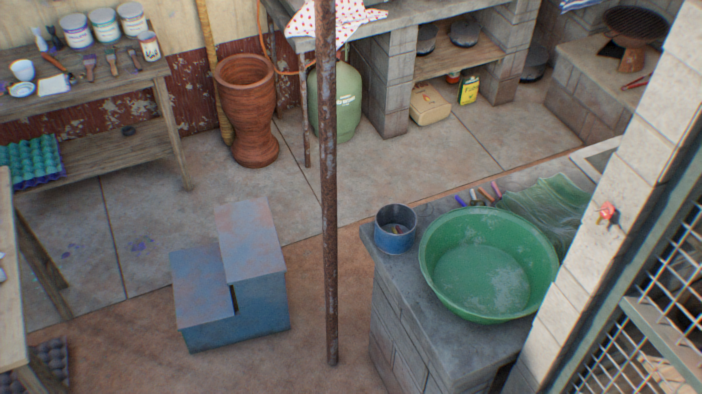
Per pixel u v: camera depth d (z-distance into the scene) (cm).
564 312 132.5
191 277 250.0
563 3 314.7
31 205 307.6
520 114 360.1
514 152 337.2
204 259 256.3
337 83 311.8
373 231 191.3
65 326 260.7
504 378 202.2
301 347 254.5
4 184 212.9
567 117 349.1
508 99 365.3
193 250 259.6
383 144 341.0
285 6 278.4
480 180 323.1
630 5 341.4
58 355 248.2
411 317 172.1
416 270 181.0
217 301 242.0
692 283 144.7
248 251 230.6
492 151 337.6
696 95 85.3
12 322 174.9
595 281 119.6
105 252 287.3
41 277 241.9
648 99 93.4
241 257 228.6
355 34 274.7
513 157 334.4
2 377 239.0
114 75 252.1
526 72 372.9
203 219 301.9
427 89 357.9
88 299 269.2
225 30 308.1
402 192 315.5
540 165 212.4
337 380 244.5
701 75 83.2
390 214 189.6
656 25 308.2
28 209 305.7
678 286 143.2
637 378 168.4
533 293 172.0
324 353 252.7
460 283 177.4
